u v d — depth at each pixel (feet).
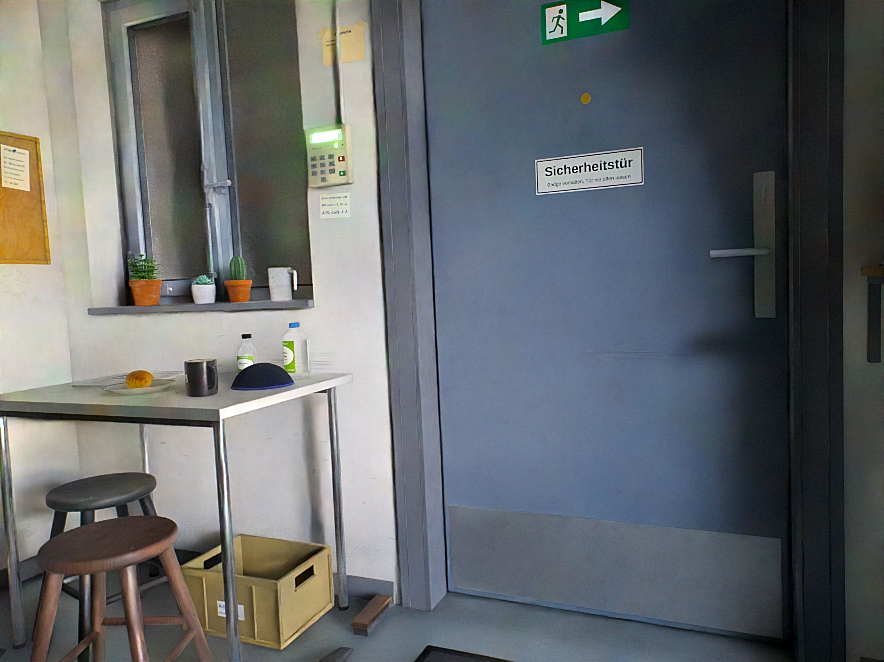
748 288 5.688
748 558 5.868
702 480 5.968
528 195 6.379
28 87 8.165
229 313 7.514
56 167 8.407
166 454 8.079
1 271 7.829
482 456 6.798
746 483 5.825
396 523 6.875
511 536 6.741
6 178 7.857
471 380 6.776
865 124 4.977
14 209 7.940
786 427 5.668
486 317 6.654
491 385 6.694
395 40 6.381
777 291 5.603
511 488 6.702
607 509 6.331
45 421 8.295
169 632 6.595
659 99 5.843
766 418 5.718
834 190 5.054
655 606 6.226
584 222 6.189
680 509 6.065
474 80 6.497
